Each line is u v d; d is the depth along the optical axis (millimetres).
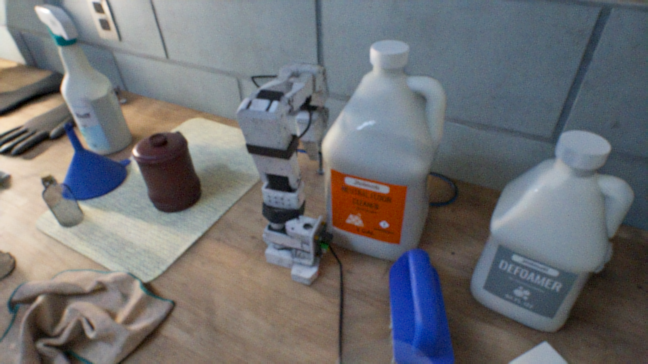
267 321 511
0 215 690
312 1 661
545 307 459
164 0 818
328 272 569
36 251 621
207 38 821
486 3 541
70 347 488
